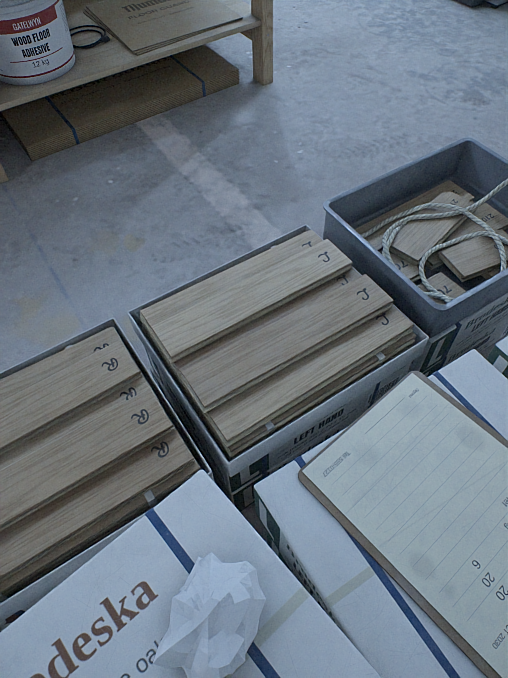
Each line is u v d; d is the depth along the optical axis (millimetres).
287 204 1473
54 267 1355
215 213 1460
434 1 2234
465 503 588
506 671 493
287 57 1983
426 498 593
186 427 918
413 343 845
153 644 425
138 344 1197
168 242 1397
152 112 1758
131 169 1595
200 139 1678
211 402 715
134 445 680
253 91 1843
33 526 637
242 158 1610
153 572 458
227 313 808
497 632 512
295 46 2033
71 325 1237
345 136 1661
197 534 476
